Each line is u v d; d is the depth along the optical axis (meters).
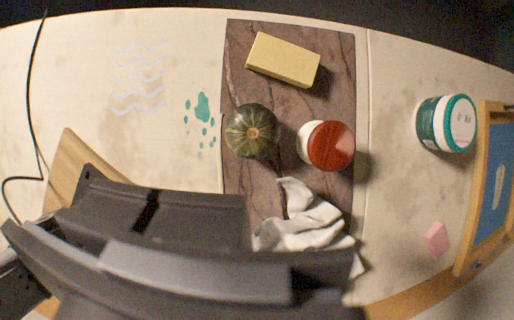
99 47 0.271
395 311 0.401
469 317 0.337
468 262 0.454
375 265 0.386
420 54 0.443
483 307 0.351
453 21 1.726
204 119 0.318
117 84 0.280
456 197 0.462
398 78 0.419
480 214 0.494
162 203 0.053
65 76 0.247
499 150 0.531
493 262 0.559
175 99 0.308
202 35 0.324
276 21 0.358
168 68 0.306
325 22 0.382
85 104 0.260
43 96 0.228
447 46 1.661
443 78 0.461
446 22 1.689
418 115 0.404
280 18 0.360
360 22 1.409
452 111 0.336
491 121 0.517
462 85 0.483
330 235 0.313
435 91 0.449
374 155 0.394
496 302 0.342
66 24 0.247
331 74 0.376
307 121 0.359
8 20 0.628
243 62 0.337
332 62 0.378
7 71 0.187
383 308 0.390
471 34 1.810
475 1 1.914
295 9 1.288
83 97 0.259
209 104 0.322
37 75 0.223
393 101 0.412
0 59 0.175
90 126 0.261
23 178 0.151
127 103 0.284
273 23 0.353
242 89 0.334
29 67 0.211
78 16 0.256
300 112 0.357
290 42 0.359
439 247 0.415
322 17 1.333
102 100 0.271
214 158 0.319
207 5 1.144
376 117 0.399
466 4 1.842
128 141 0.281
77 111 0.254
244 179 0.326
